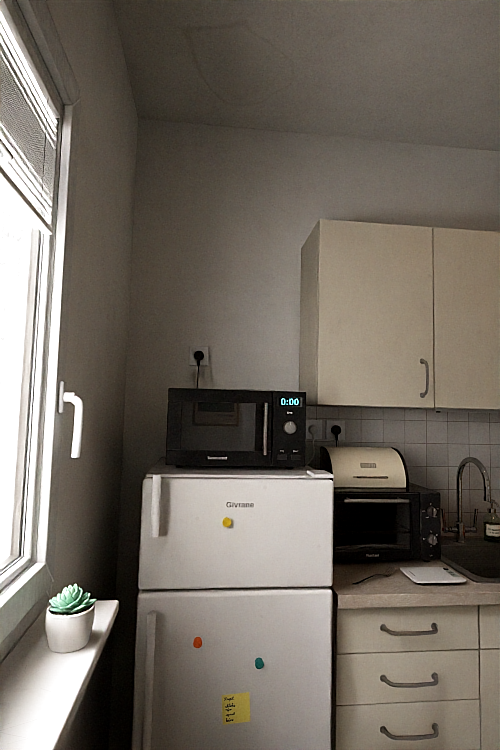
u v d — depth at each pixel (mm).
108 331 1529
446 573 1463
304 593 1290
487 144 2125
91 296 1287
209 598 1259
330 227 1714
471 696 1372
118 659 1813
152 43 1586
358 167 2091
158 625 1239
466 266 1763
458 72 1685
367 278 1714
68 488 1123
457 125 1992
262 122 2003
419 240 1749
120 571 1840
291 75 1720
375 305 1709
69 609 805
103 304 1441
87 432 1292
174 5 1435
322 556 1303
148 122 1998
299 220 2040
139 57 1650
